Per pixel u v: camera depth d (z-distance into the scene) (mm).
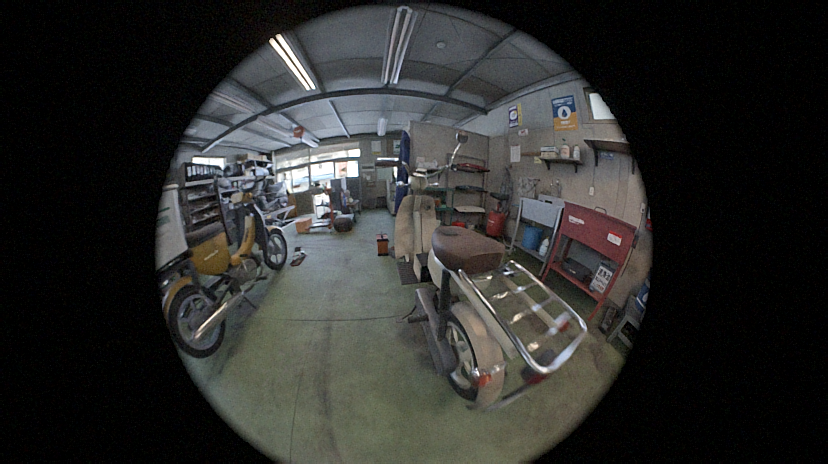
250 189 707
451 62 981
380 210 4866
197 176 966
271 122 1475
